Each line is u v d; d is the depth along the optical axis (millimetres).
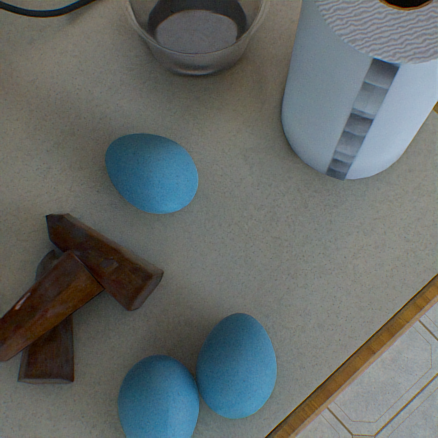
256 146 735
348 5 514
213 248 714
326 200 724
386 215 721
